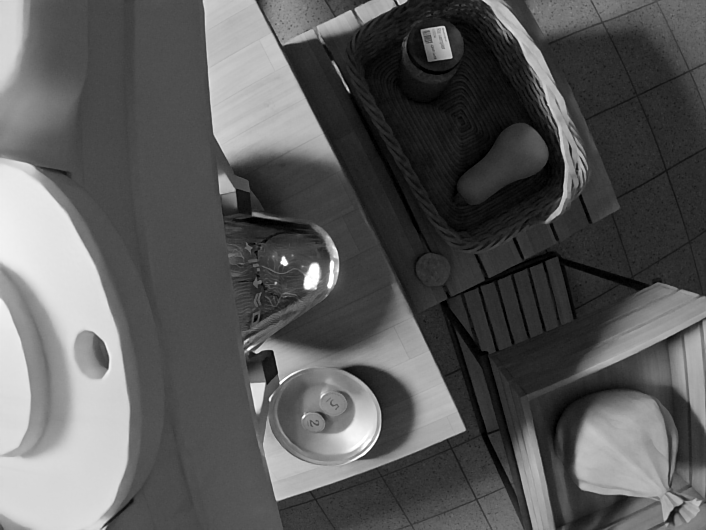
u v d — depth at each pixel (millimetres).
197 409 78
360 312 414
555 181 671
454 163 693
